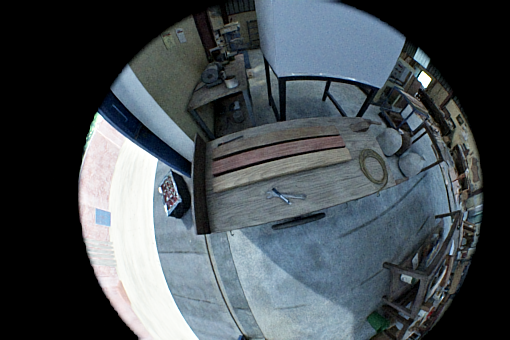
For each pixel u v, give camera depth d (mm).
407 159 1139
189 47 372
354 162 762
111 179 1599
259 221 694
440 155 689
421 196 1251
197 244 1211
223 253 1186
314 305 1027
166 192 1134
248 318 986
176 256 1167
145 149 529
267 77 1122
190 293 1046
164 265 1123
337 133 771
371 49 239
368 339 691
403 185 1305
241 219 698
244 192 733
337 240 1196
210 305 1019
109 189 1478
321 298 1046
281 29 220
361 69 459
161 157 719
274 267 1154
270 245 1207
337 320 937
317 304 1028
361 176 739
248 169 722
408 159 1119
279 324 966
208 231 661
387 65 318
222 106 1404
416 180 1317
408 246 1098
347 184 729
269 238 1223
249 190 735
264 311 1022
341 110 1325
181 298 1007
